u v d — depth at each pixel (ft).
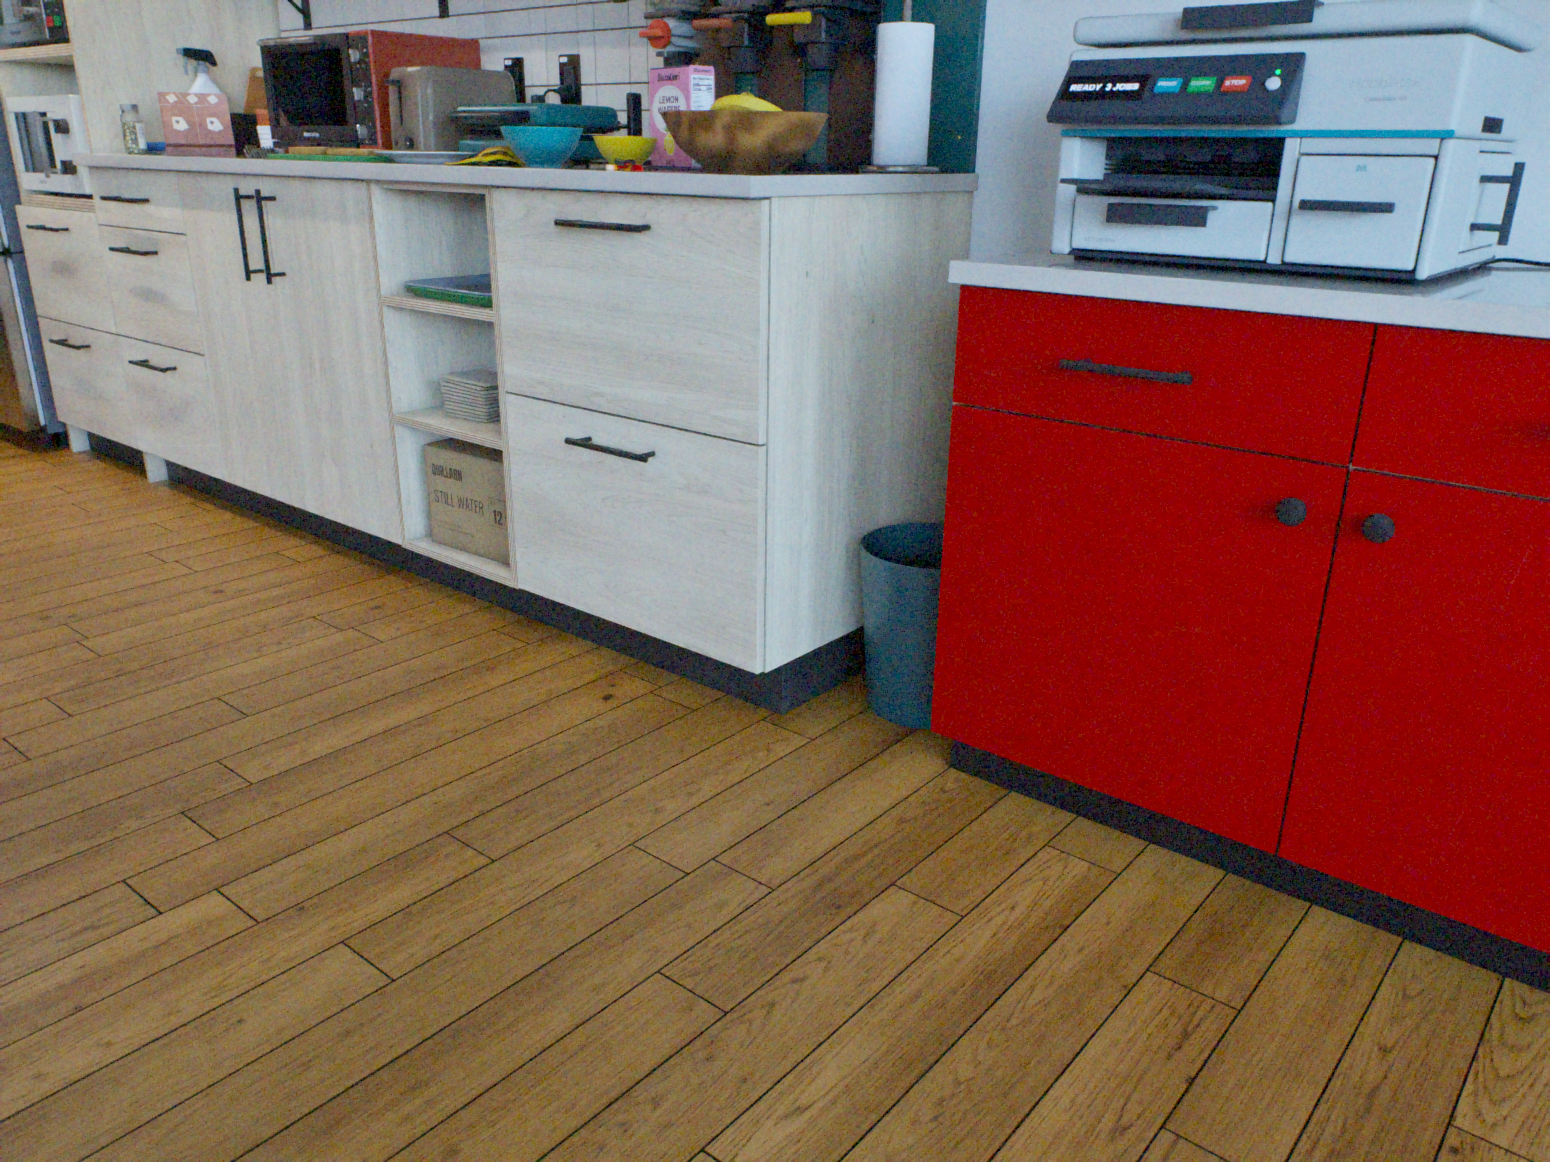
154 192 9.549
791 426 6.239
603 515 7.015
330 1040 4.297
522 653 7.598
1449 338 4.067
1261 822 4.972
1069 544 5.210
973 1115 4.008
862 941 4.880
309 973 4.643
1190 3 6.046
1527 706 4.210
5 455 12.136
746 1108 4.023
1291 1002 4.568
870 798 5.961
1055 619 5.354
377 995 4.528
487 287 8.143
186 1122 3.929
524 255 6.861
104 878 5.218
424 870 5.311
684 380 6.299
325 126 9.092
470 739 6.488
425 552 8.369
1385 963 4.797
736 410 6.117
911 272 6.767
